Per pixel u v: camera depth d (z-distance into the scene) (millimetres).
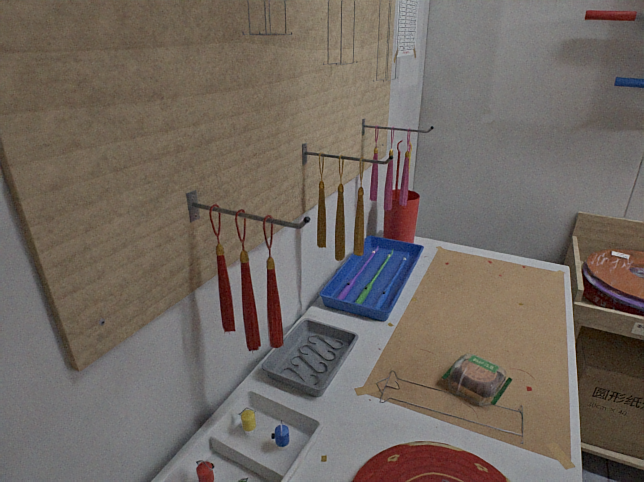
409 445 609
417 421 661
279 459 598
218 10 502
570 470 576
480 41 1353
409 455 591
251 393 677
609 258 1300
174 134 482
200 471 533
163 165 476
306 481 569
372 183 1055
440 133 1534
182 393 611
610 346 1295
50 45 336
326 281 1037
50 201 365
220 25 511
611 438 1285
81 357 426
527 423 652
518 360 784
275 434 591
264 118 637
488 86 1397
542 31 1263
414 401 697
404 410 681
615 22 1169
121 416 510
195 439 630
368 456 604
